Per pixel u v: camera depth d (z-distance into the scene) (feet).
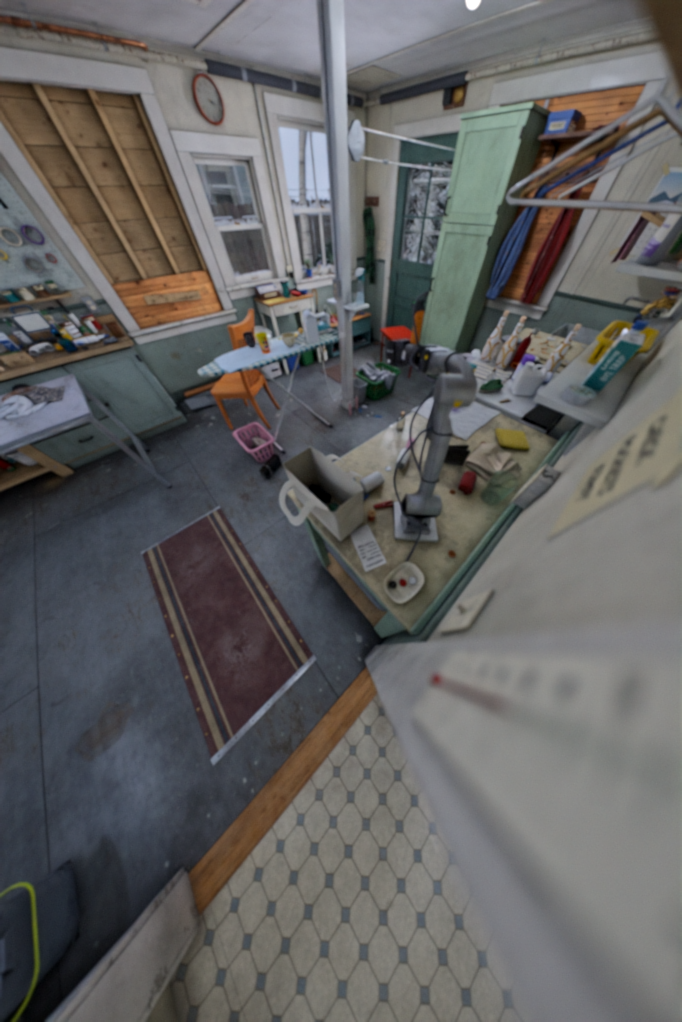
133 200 5.937
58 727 3.576
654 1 0.213
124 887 2.705
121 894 2.674
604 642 0.278
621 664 0.225
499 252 6.914
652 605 0.337
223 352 9.372
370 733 3.558
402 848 2.897
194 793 3.181
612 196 5.314
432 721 0.456
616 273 5.915
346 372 7.726
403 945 2.482
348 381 8.032
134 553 5.375
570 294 6.740
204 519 5.923
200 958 2.430
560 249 6.165
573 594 0.523
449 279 7.734
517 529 1.595
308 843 2.925
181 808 3.097
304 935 2.524
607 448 1.154
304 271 9.685
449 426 1.630
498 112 5.038
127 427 7.205
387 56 5.418
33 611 4.606
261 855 2.866
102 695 3.823
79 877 2.740
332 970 2.393
